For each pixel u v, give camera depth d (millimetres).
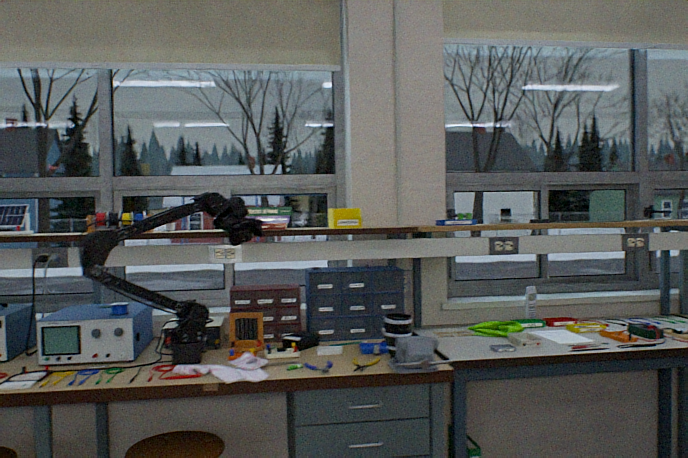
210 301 2483
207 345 2088
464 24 2553
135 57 2375
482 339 2171
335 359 1916
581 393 2579
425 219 2463
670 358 2016
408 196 2451
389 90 2428
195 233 2067
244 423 2386
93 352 1897
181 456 1821
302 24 2460
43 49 2327
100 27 2354
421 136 2451
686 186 2768
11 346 1971
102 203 2410
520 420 2544
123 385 1660
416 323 2410
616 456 2610
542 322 2370
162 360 1943
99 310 2065
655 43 2666
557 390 2563
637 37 2662
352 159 2416
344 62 2454
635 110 2741
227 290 2497
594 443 2594
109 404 2314
